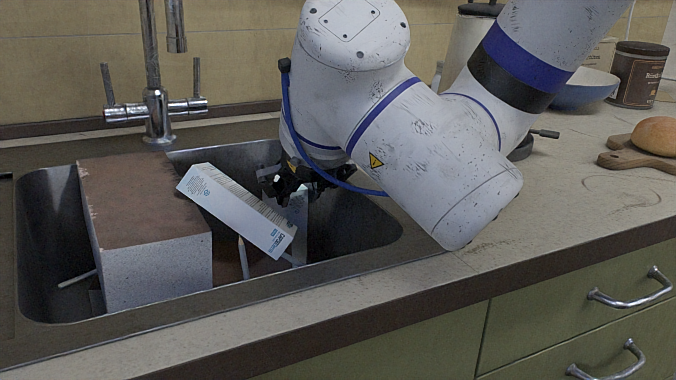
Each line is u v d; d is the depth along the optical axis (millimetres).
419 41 1136
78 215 787
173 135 860
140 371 419
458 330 627
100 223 606
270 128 939
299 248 829
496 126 544
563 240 638
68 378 409
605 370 852
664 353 936
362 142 497
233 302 497
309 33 462
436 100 500
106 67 778
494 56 556
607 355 835
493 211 465
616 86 1088
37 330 451
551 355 753
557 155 896
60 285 644
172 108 837
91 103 881
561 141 961
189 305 490
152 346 445
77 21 826
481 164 473
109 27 850
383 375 594
